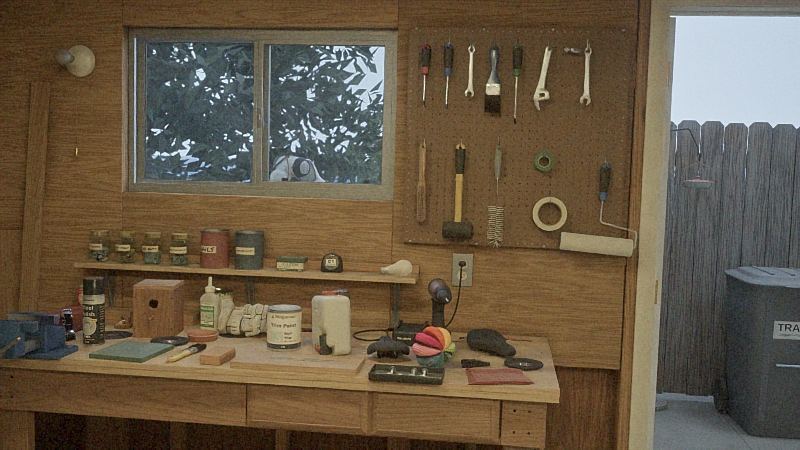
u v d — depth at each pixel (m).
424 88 2.665
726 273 4.793
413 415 2.177
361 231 2.800
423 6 2.714
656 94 2.625
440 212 2.735
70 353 2.323
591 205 2.668
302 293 2.844
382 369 2.228
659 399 5.018
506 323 2.758
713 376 5.102
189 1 2.818
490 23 2.689
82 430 3.093
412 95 2.717
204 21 2.816
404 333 2.537
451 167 2.718
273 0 2.779
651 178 2.647
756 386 4.446
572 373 2.831
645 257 2.667
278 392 2.222
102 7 2.861
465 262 2.745
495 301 2.757
